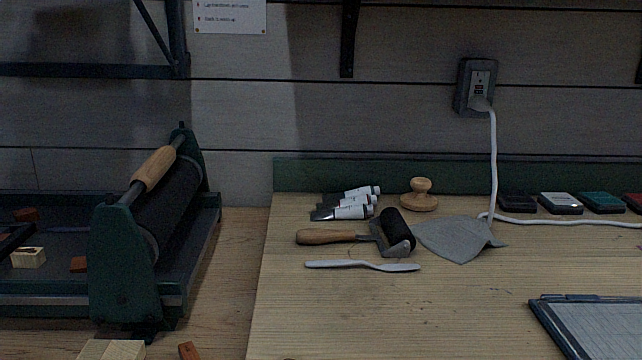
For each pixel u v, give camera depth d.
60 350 0.575
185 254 0.693
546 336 0.560
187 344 0.566
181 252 0.698
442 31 0.864
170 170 0.750
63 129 0.914
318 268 0.688
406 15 0.853
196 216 0.812
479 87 0.855
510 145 0.950
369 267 0.694
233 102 0.903
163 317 0.602
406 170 0.942
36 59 0.864
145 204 0.628
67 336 0.598
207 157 0.942
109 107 0.901
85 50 0.860
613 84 0.909
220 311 0.653
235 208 0.970
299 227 0.809
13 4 0.829
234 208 0.970
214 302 0.672
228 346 0.588
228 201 0.979
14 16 0.836
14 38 0.850
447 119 0.927
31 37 0.850
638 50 0.886
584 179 0.959
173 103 0.901
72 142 0.924
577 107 0.925
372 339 0.547
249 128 0.923
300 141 0.936
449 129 0.934
